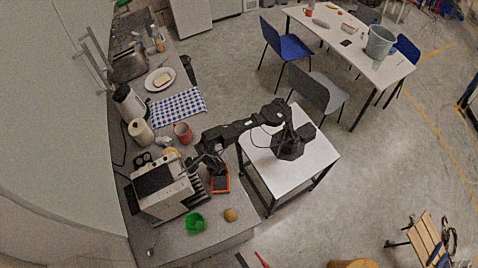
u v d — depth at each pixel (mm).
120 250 693
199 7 2656
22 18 125
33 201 128
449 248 1278
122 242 746
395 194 1713
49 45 225
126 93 959
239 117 2222
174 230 840
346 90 2380
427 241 1058
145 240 812
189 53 2820
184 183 683
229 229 843
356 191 1772
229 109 2279
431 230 1095
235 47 2831
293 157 1201
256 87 2424
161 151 1037
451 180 1685
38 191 144
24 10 125
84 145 304
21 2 109
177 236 827
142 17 2102
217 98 2364
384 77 1489
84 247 271
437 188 1671
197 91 1215
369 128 2103
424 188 1698
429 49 3056
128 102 982
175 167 712
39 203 138
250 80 2485
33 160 151
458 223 1394
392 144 1991
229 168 982
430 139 1991
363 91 2373
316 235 1607
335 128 2117
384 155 1933
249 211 880
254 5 3307
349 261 1175
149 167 714
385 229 1556
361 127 2113
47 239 186
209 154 748
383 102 2285
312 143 1250
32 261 216
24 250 169
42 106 195
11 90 121
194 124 1110
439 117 2156
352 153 1967
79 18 379
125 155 1031
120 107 980
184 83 1267
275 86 2424
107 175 356
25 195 118
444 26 4082
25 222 132
